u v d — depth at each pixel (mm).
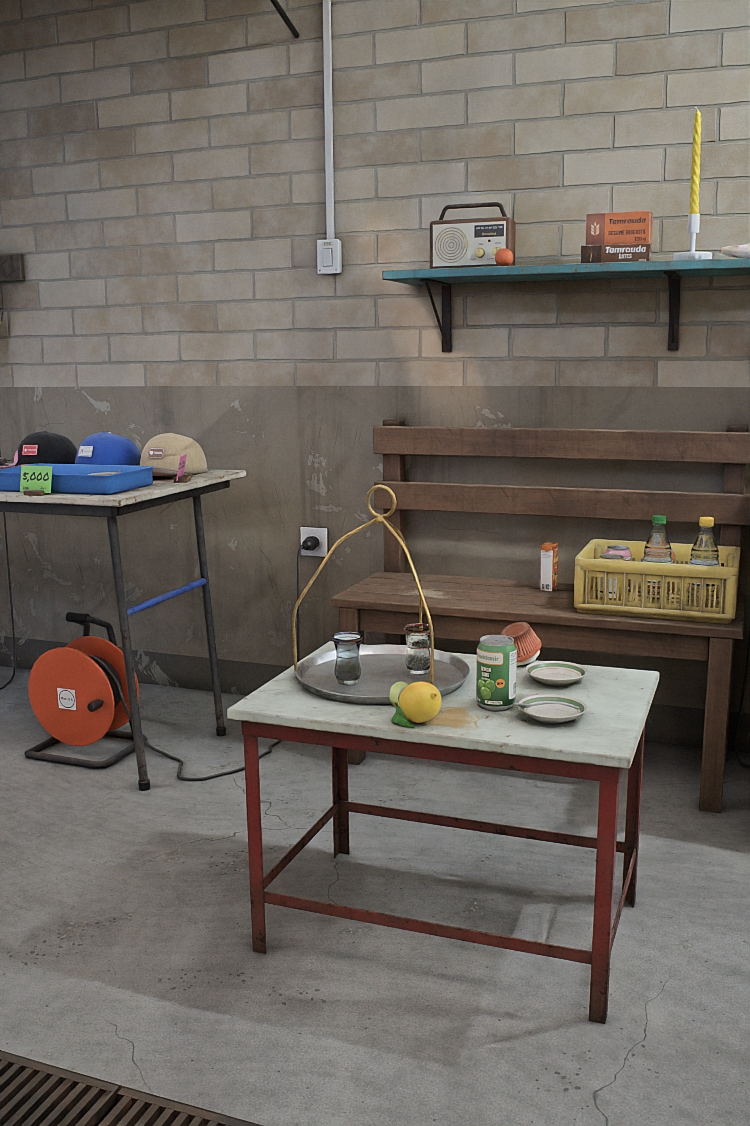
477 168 2635
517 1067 1505
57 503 2308
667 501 2544
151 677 3311
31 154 3088
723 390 2533
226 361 2995
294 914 1935
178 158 2921
